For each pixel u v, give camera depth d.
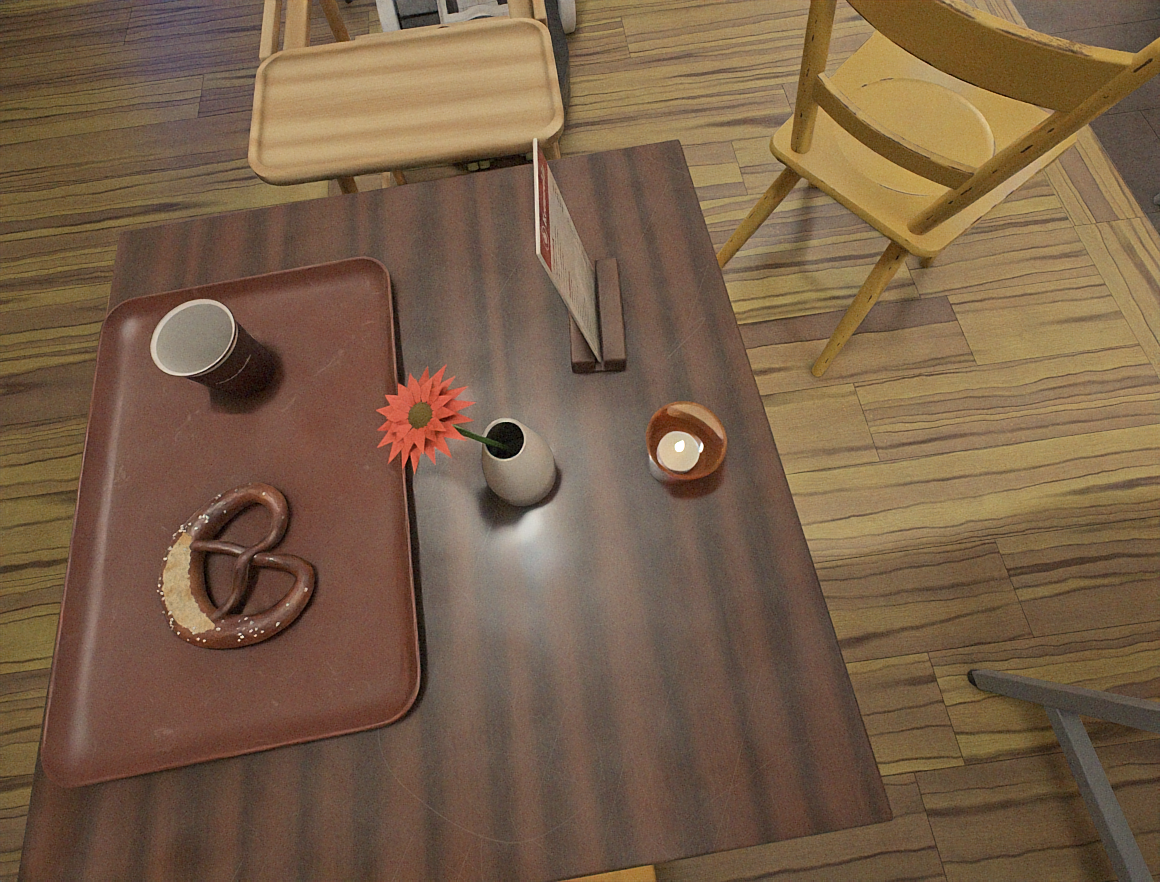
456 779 0.459
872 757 0.449
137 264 0.665
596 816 0.445
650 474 0.542
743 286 1.449
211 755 0.456
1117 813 0.845
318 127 0.724
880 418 1.303
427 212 0.670
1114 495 1.214
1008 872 0.992
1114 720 0.798
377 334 0.609
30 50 1.929
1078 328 1.359
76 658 0.499
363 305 0.623
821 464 1.271
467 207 0.670
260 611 0.511
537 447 0.458
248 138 1.727
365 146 0.708
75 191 1.685
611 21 1.832
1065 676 1.096
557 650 0.490
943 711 1.086
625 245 0.639
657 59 1.759
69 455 1.375
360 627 0.501
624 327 0.601
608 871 0.432
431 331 0.611
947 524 1.210
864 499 1.238
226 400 0.589
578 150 1.642
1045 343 1.349
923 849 1.010
